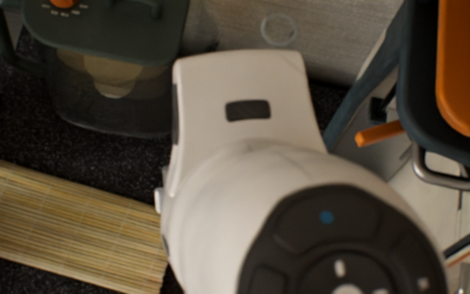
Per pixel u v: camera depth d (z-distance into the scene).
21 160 1.073
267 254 0.262
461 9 0.616
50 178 1.060
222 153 0.379
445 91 0.579
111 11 0.888
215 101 0.399
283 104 0.404
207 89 0.401
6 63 1.119
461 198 0.777
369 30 1.045
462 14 0.614
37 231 1.034
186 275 0.314
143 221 1.054
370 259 0.263
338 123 0.887
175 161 0.401
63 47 0.869
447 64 0.590
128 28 0.883
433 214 0.839
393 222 0.269
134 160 1.092
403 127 0.627
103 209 1.054
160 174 1.090
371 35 1.055
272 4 1.026
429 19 0.648
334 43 1.088
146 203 1.068
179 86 0.400
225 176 0.321
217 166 0.369
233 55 0.408
